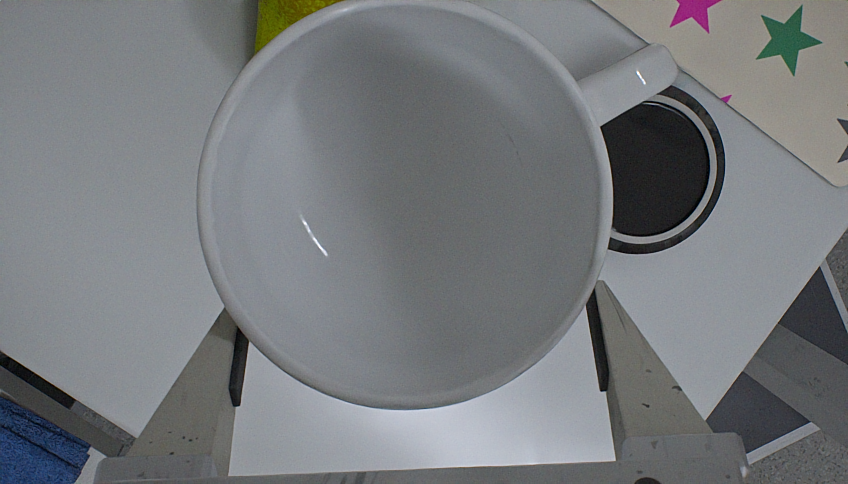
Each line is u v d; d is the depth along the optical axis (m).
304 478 0.236
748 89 0.589
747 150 0.596
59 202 0.570
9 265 0.573
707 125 0.554
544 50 0.290
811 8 0.586
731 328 0.610
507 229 0.352
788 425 1.412
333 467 0.602
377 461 0.603
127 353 0.584
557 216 0.336
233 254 0.312
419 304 0.353
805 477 1.695
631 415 0.266
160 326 0.583
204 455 0.259
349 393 0.291
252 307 0.304
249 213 0.336
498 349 0.317
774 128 0.593
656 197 0.559
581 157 0.308
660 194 0.559
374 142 0.355
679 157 0.557
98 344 0.582
